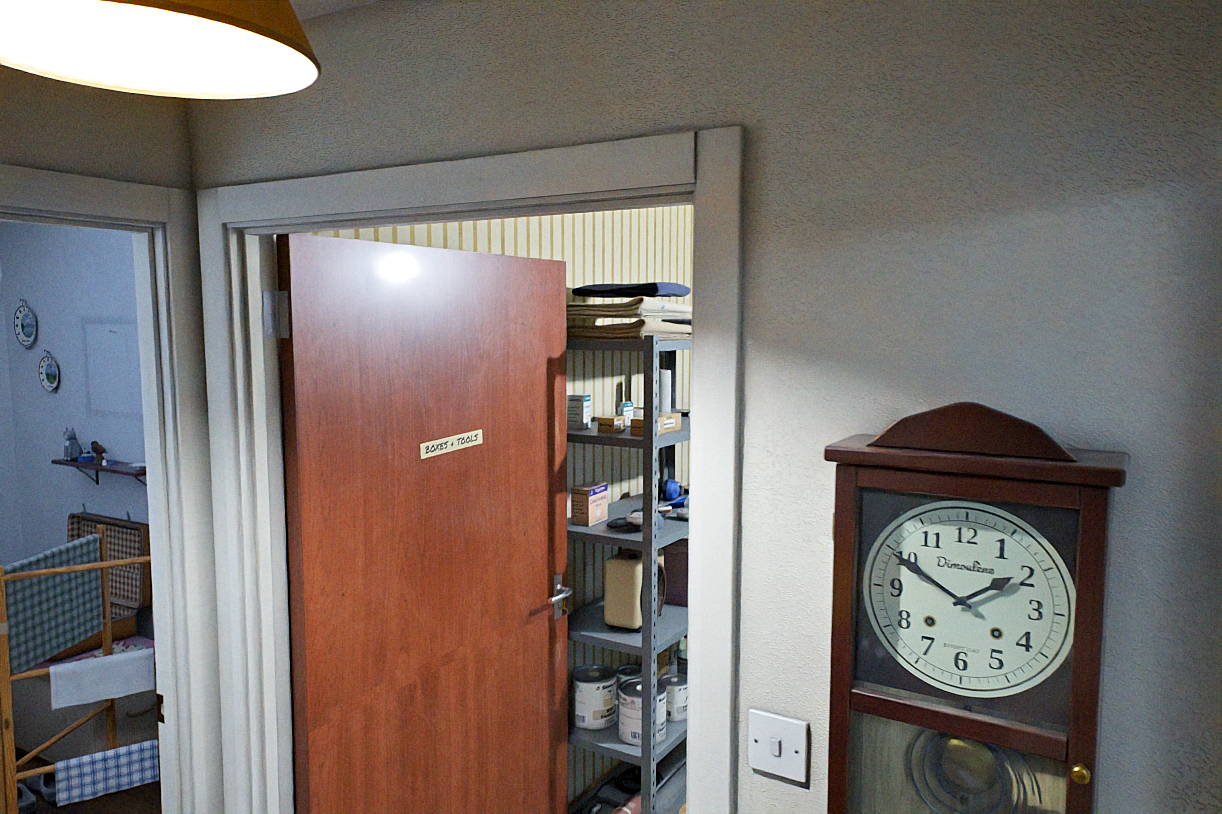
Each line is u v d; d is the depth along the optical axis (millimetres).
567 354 3043
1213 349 949
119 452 4031
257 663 1907
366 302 2047
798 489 1204
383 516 2133
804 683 1226
